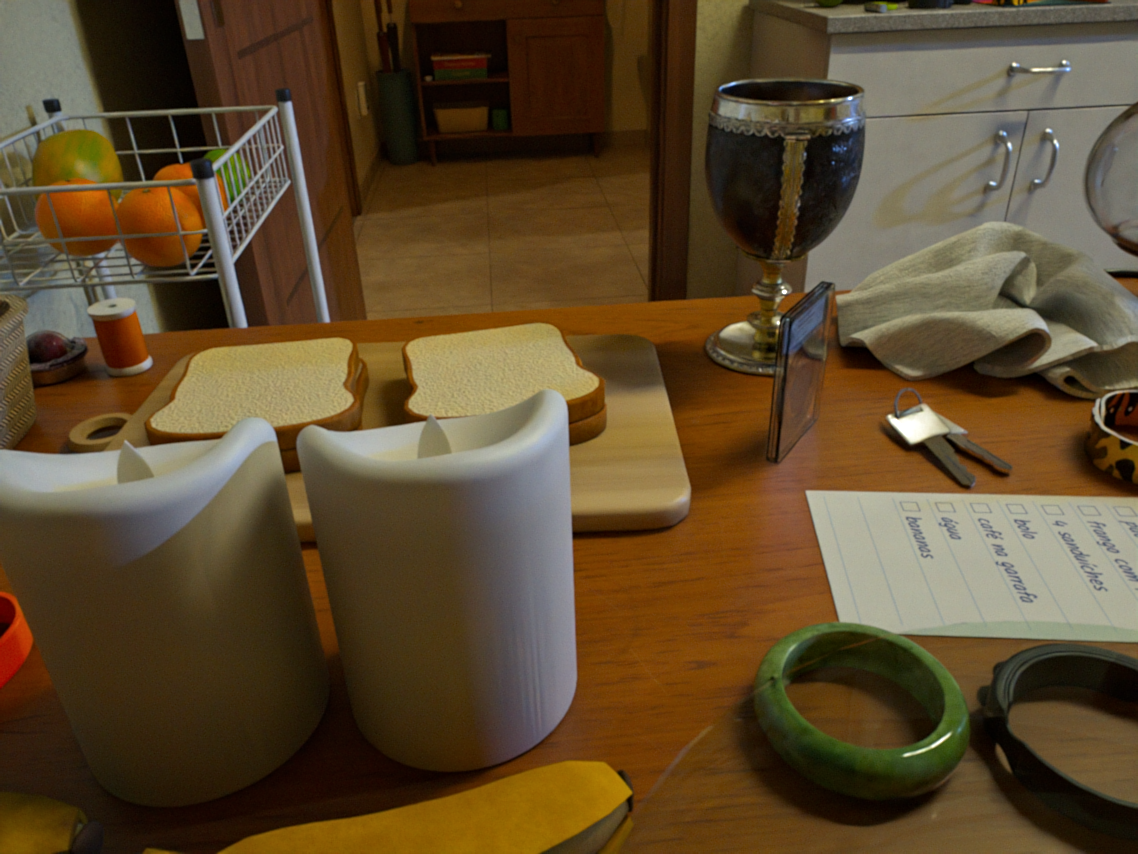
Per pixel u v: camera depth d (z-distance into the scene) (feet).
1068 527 1.403
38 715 1.130
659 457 1.537
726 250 7.535
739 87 1.833
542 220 11.350
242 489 0.896
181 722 0.945
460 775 1.032
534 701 1.027
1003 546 1.367
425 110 13.903
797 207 1.691
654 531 1.429
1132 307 1.817
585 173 13.363
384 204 12.209
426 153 14.693
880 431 1.681
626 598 1.291
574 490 1.456
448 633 0.926
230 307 2.705
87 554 0.826
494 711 0.997
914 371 1.867
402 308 8.897
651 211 7.463
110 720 0.937
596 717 1.101
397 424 1.665
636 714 1.103
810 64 5.528
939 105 5.426
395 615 0.919
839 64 5.253
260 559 0.940
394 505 0.846
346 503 0.866
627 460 1.532
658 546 1.395
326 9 10.510
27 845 0.862
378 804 1.001
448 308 8.861
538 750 1.060
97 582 0.842
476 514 0.864
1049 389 1.806
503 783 0.900
